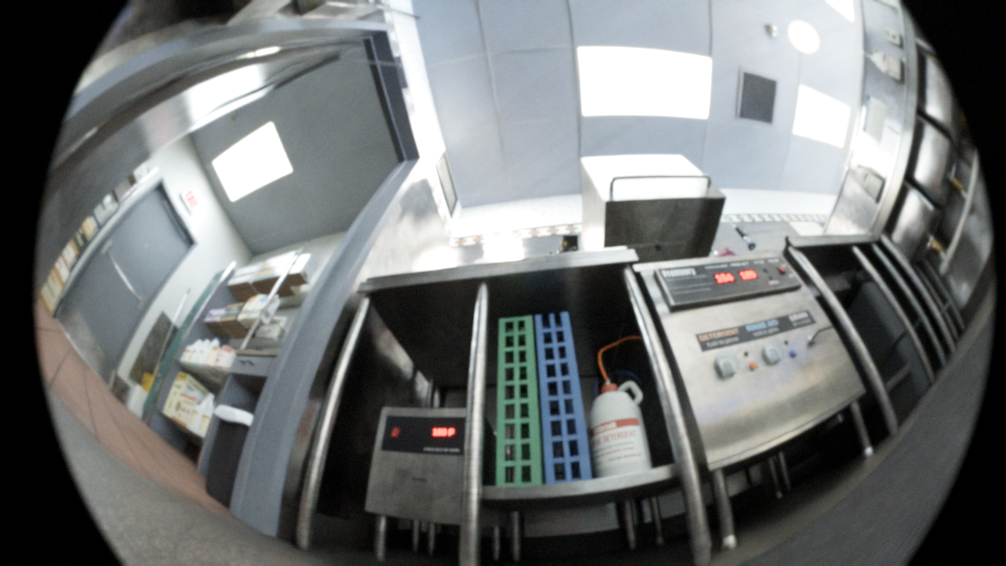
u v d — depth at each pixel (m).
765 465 0.880
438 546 0.903
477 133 2.314
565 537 0.895
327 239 2.902
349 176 2.506
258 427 0.547
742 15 1.276
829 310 0.875
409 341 1.188
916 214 0.395
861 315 0.739
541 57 1.855
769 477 0.831
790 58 1.407
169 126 0.431
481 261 1.005
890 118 0.489
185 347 1.391
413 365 1.444
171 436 0.989
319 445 0.566
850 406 0.434
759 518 0.492
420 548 0.894
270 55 0.597
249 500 0.400
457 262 2.224
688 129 2.200
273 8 0.353
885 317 0.579
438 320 1.090
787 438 0.440
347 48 1.085
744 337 0.664
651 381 0.859
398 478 0.689
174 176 1.617
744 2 1.167
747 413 0.521
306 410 0.660
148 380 1.058
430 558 0.733
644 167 1.464
